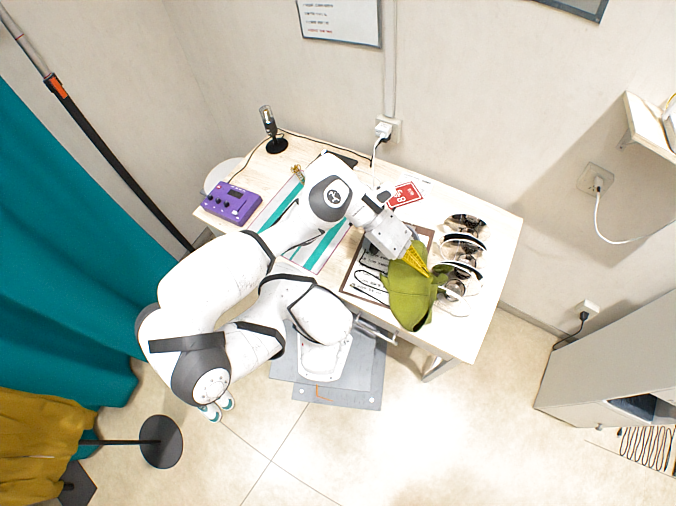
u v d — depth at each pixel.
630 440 1.078
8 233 0.621
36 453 0.583
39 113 0.737
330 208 0.587
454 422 1.307
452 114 0.829
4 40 0.508
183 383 0.370
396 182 1.069
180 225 1.698
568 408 1.008
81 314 1.018
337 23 0.743
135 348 1.367
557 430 1.199
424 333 0.806
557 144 0.694
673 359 0.527
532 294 1.300
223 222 1.053
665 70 0.368
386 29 0.684
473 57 0.643
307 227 0.627
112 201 0.996
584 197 0.760
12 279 0.699
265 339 0.568
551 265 1.078
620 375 0.736
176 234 1.422
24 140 0.648
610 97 0.500
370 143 1.130
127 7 0.815
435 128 0.909
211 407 1.380
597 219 0.783
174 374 0.376
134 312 1.288
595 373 0.892
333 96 1.019
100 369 1.195
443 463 1.215
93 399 1.153
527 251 1.106
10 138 0.613
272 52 0.962
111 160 0.942
